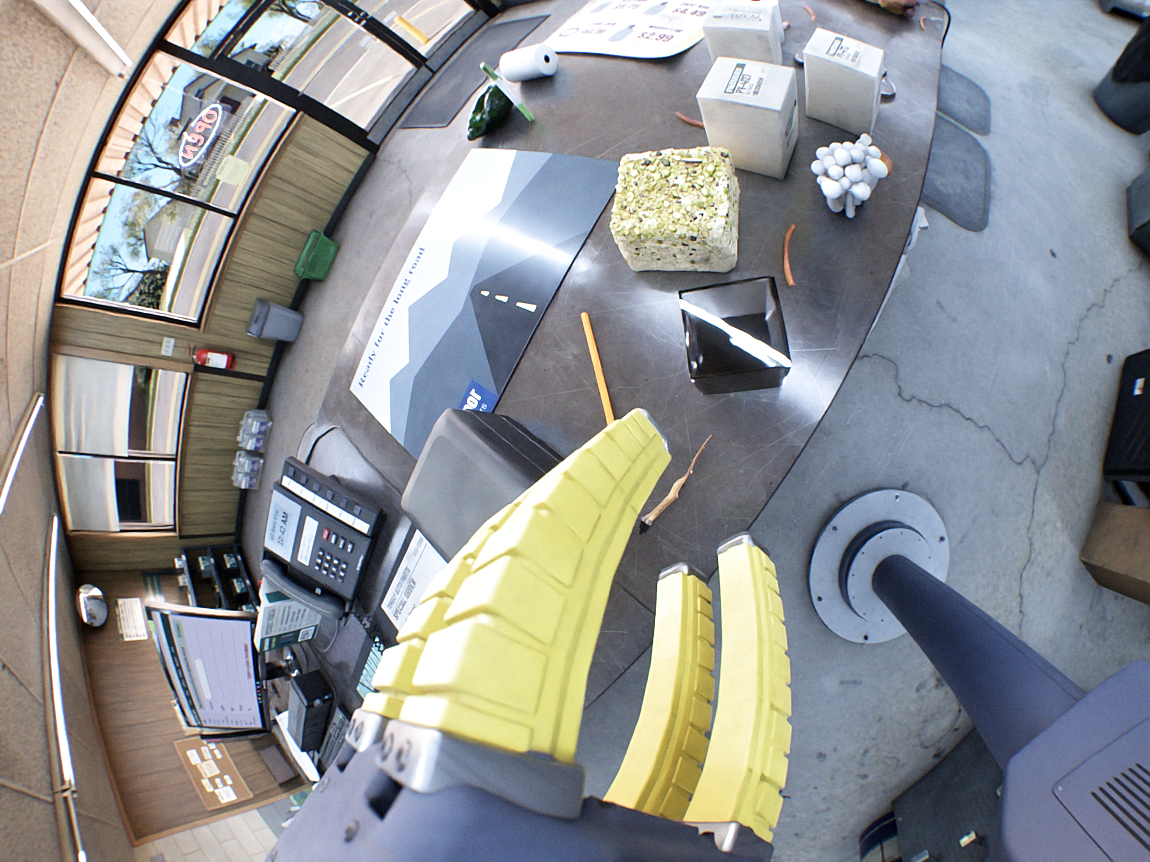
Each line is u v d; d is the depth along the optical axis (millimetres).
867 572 889
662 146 376
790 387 310
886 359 1002
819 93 242
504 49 2013
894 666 884
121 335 1498
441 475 330
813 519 1099
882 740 830
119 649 1371
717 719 81
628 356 384
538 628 52
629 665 361
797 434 306
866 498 984
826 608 1009
